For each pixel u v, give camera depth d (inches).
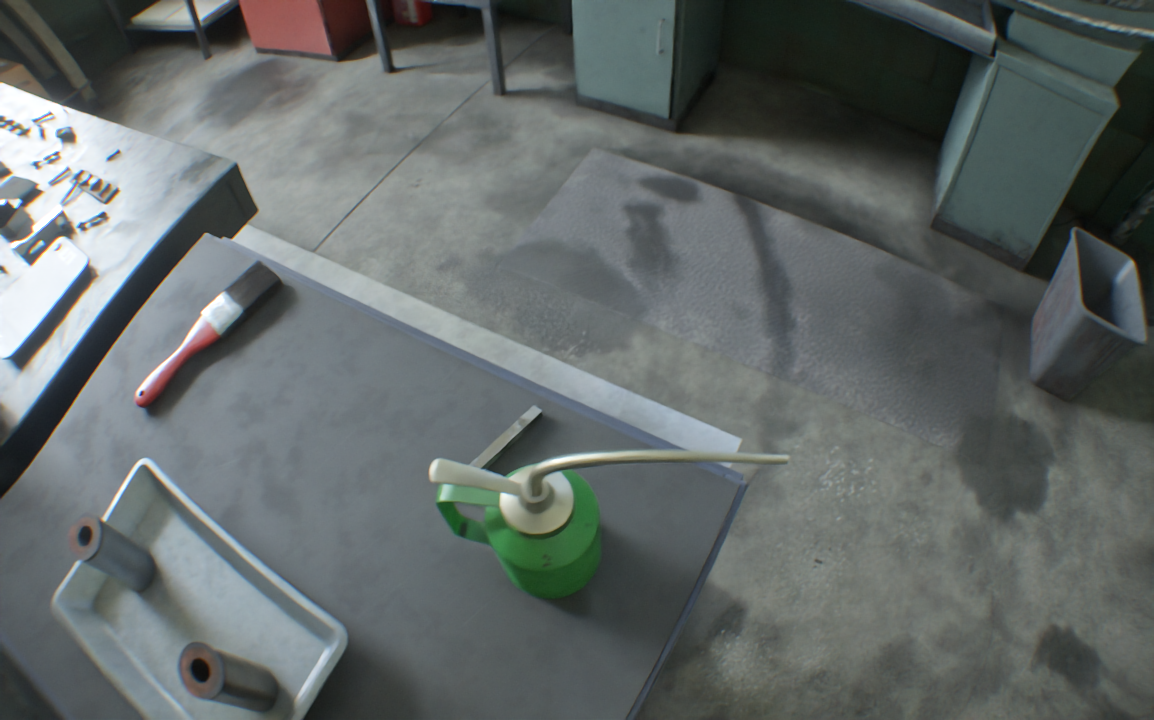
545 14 106.65
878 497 56.02
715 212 76.84
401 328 24.46
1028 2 48.12
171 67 117.05
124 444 21.53
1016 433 58.52
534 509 15.10
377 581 18.80
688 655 49.12
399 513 20.11
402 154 86.25
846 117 89.40
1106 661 43.13
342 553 19.32
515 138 86.90
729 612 51.03
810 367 64.01
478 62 99.82
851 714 44.64
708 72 90.18
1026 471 55.87
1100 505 52.26
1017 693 42.75
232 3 114.45
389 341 23.98
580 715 16.42
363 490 20.58
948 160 72.96
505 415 22.07
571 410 22.10
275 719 15.81
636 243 74.20
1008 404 60.61
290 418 22.19
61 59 97.92
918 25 55.43
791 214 76.93
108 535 15.99
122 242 31.18
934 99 82.19
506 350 25.08
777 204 77.99
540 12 106.74
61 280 28.92
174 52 122.54
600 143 85.56
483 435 21.66
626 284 70.78
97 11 116.65
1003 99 55.63
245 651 17.08
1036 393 61.11
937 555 52.12
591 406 23.58
